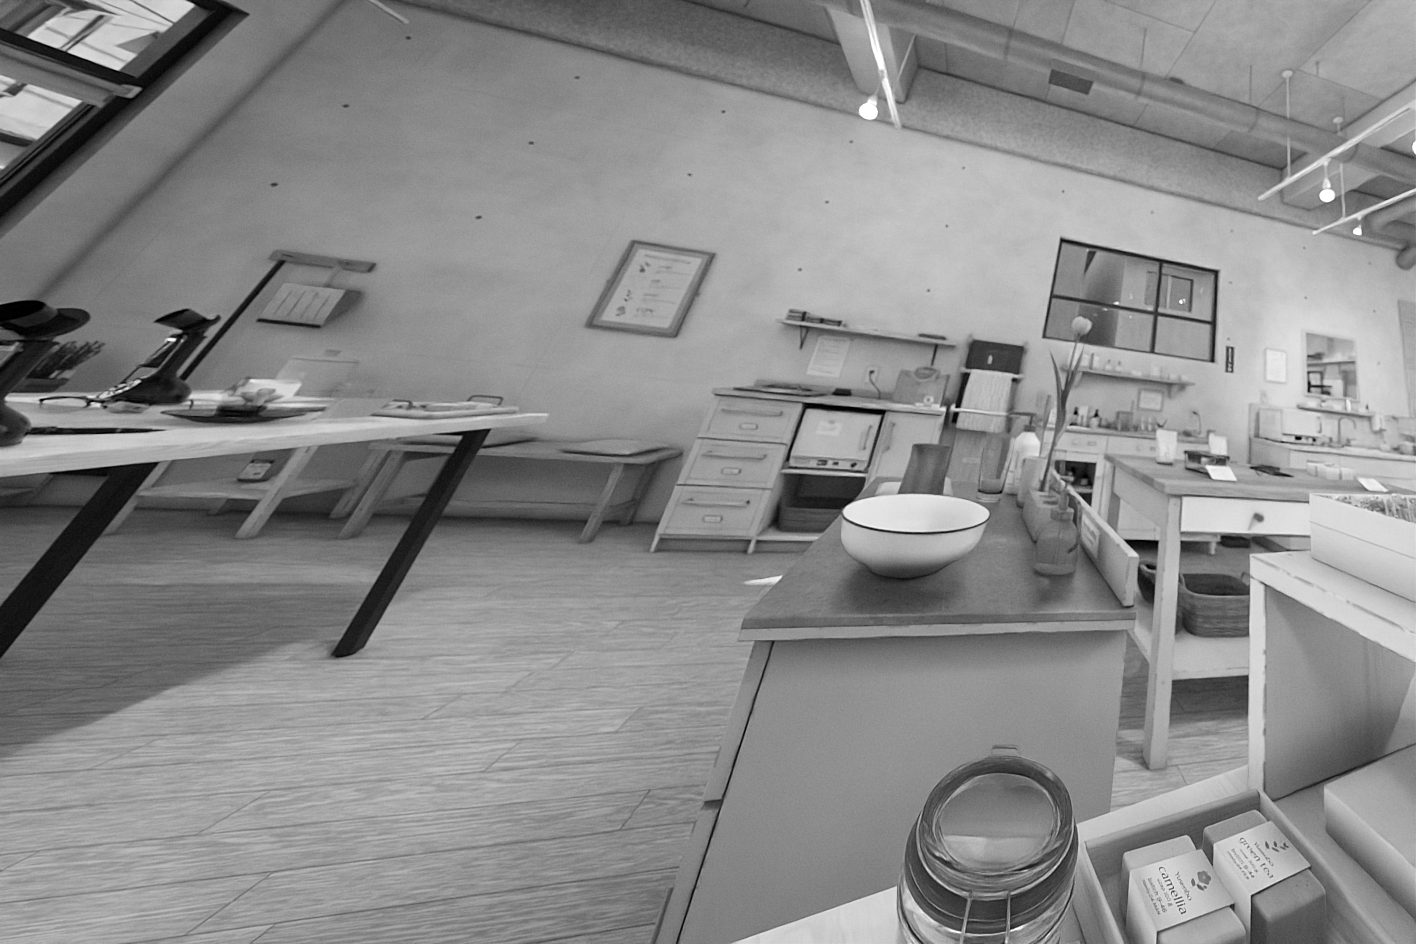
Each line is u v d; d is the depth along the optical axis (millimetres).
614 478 2367
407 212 2696
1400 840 336
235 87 2594
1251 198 4665
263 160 2574
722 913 425
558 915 802
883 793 482
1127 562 616
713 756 1152
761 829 448
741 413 2507
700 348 2936
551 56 3178
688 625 1686
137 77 2337
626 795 1028
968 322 3507
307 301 2415
